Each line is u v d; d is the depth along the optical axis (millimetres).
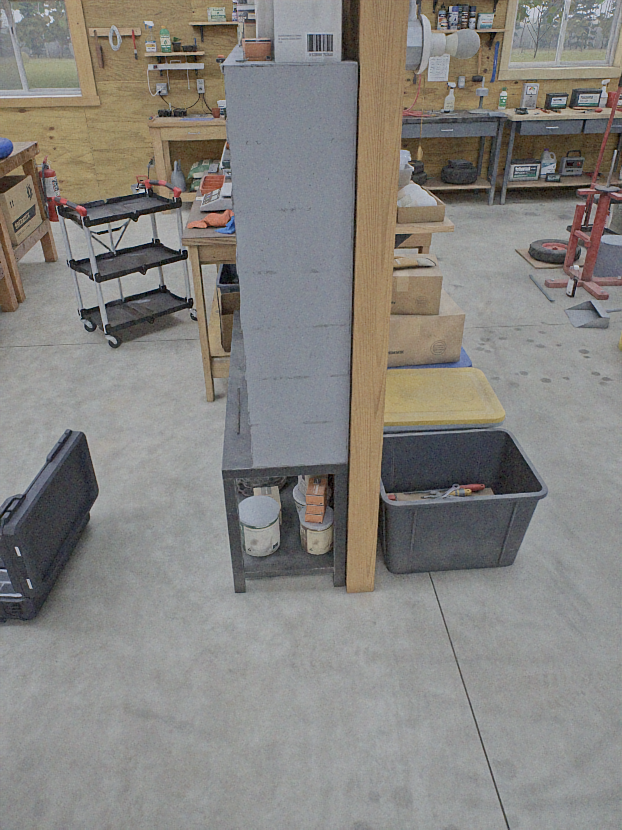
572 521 2573
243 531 2251
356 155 1524
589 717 1858
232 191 1531
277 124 1458
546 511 2627
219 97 6607
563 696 1916
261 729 1840
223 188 3330
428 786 1698
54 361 3840
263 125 1457
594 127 6451
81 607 2230
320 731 1832
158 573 2362
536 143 7069
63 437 2298
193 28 6274
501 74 6657
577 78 6743
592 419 3214
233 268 4016
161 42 6114
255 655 2053
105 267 3940
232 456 2035
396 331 2812
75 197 7041
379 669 2003
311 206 1562
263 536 2239
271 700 1917
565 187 7350
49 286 4922
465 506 2150
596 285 4676
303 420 1898
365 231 1573
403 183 2097
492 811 1643
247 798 1678
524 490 2304
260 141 1475
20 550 1957
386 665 2015
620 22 6622
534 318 4284
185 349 3955
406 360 2896
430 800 1668
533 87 6624
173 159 6900
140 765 1756
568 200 6952
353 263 1671
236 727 1846
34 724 1862
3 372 3728
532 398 3397
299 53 1415
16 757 1780
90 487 2481
